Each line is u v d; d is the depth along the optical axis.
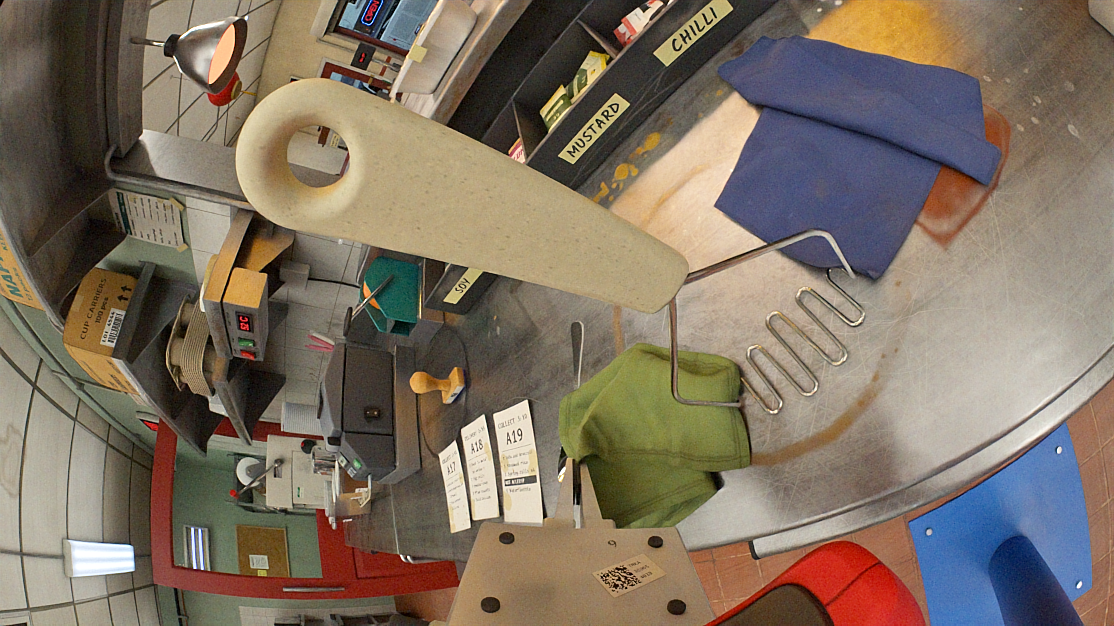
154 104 1.141
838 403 0.166
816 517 0.160
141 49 0.230
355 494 0.853
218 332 0.535
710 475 0.213
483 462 0.443
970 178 0.110
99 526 0.789
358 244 0.793
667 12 0.223
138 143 0.374
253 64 2.627
